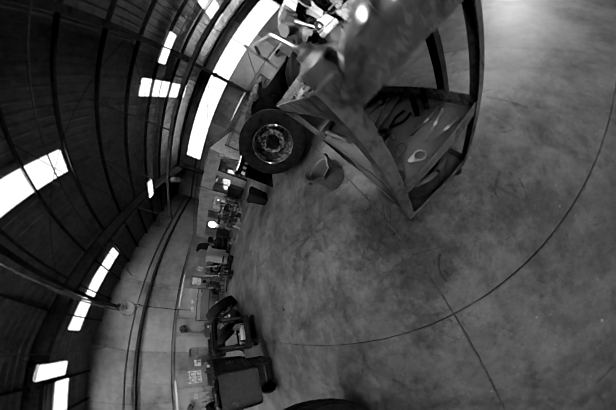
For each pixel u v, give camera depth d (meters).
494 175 0.298
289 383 0.719
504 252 0.209
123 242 3.579
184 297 5.608
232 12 2.678
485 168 0.340
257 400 0.508
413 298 0.482
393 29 0.060
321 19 0.193
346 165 1.232
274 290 1.557
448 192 0.502
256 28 4.226
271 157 1.847
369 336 0.547
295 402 0.530
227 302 2.489
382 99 0.502
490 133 0.304
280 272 1.574
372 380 0.360
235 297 3.174
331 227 1.149
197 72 4.692
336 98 0.114
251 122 1.287
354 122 0.140
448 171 0.441
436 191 0.452
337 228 1.091
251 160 1.626
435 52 0.157
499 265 0.213
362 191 1.000
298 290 1.203
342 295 0.826
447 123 0.253
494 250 0.251
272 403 0.664
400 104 0.413
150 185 4.192
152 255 5.600
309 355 0.767
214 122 8.193
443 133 0.265
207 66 5.031
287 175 2.372
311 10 0.265
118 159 2.448
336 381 0.487
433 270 0.462
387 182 0.276
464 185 0.432
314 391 0.521
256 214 3.326
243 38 4.508
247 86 7.258
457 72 0.413
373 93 0.119
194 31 2.151
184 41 2.198
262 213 2.904
